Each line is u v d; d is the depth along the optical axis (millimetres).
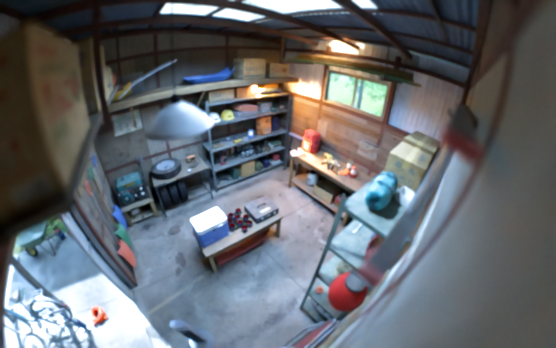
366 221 1005
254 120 4222
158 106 2782
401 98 2390
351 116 3090
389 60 2301
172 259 2478
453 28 770
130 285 1905
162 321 1691
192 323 1762
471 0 377
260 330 1804
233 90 3114
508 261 56
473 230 149
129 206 2719
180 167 3115
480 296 67
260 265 2577
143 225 2916
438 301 129
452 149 197
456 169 575
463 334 56
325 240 3002
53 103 181
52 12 387
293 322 1906
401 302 262
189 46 2622
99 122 534
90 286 1726
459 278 117
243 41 3160
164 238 2769
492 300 51
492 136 198
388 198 1004
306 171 4277
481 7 297
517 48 94
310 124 3864
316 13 1439
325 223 3316
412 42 1545
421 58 1932
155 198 3456
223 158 3746
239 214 2720
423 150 1390
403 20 1087
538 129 57
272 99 4258
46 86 149
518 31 76
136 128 2679
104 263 1547
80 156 299
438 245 283
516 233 60
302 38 2861
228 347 1587
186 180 3781
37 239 1500
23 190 133
